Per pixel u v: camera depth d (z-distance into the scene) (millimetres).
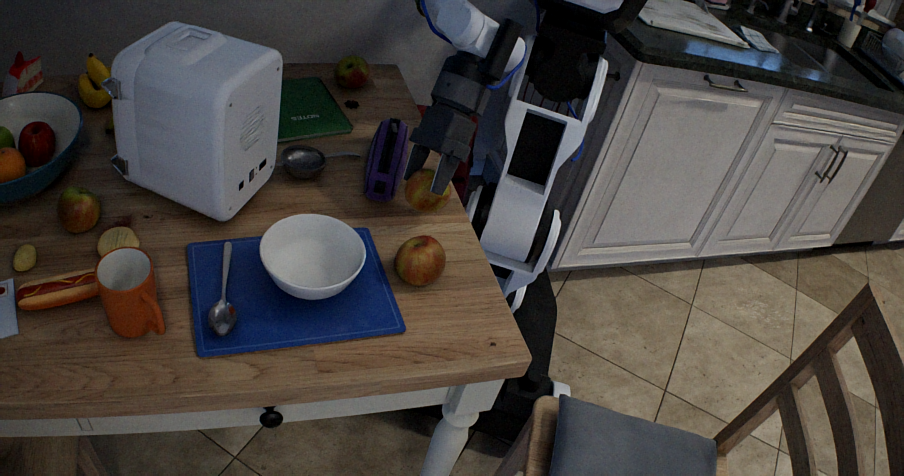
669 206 2031
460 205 1121
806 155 2075
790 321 2322
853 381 2148
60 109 981
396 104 1322
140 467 1364
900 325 2504
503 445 1670
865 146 2164
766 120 1879
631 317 2137
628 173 1858
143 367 743
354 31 1941
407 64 2091
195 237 927
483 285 992
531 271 1408
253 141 921
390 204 1082
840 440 874
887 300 2625
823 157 2119
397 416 1665
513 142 1246
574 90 1220
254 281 885
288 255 910
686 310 2227
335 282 903
